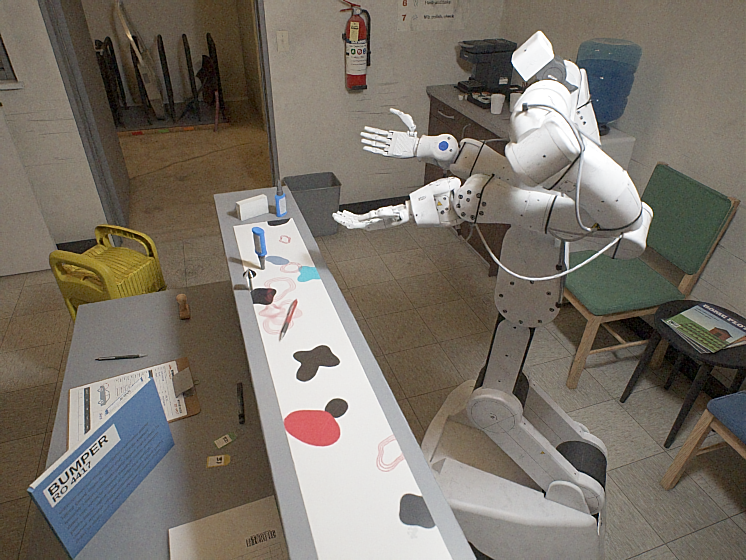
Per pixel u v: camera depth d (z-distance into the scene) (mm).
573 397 2345
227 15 5782
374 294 2986
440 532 710
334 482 771
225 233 1399
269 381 943
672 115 2298
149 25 5587
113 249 2026
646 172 2487
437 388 2378
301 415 876
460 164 1413
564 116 809
